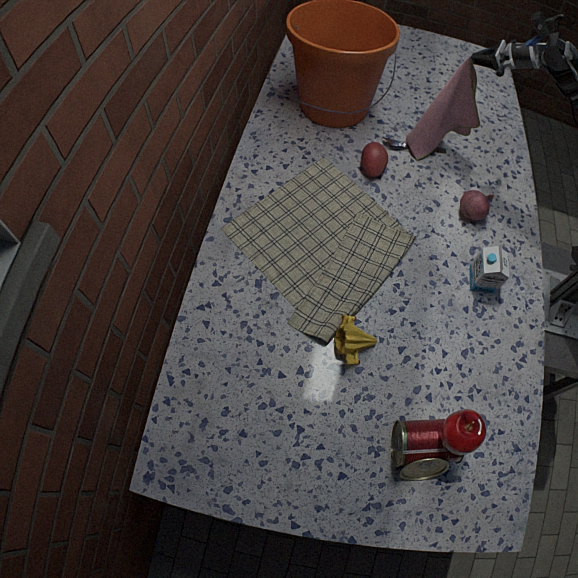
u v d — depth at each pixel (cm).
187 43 81.1
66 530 67.1
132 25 58.5
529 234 96.3
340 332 84.0
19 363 51.3
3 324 43.2
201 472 73.4
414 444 68.2
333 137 107.1
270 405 79.2
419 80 119.0
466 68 82.5
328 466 74.4
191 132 98.8
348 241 93.9
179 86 84.4
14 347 45.6
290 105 112.1
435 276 91.0
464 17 189.5
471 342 84.7
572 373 114.5
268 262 91.6
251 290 89.0
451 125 99.7
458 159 105.5
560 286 118.5
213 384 80.7
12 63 36.6
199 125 102.8
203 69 94.4
